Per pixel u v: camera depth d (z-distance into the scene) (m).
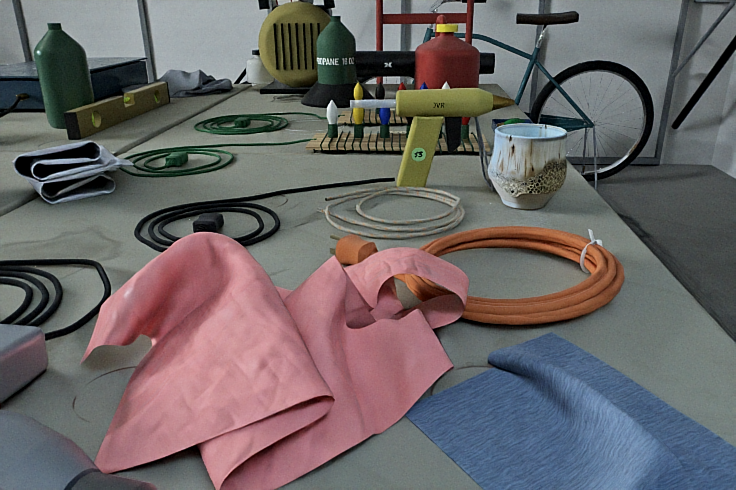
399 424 0.363
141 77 1.786
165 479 0.323
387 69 1.632
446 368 0.371
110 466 0.327
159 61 3.729
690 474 0.319
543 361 0.385
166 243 0.630
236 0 3.552
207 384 0.350
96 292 0.533
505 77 3.593
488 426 0.358
